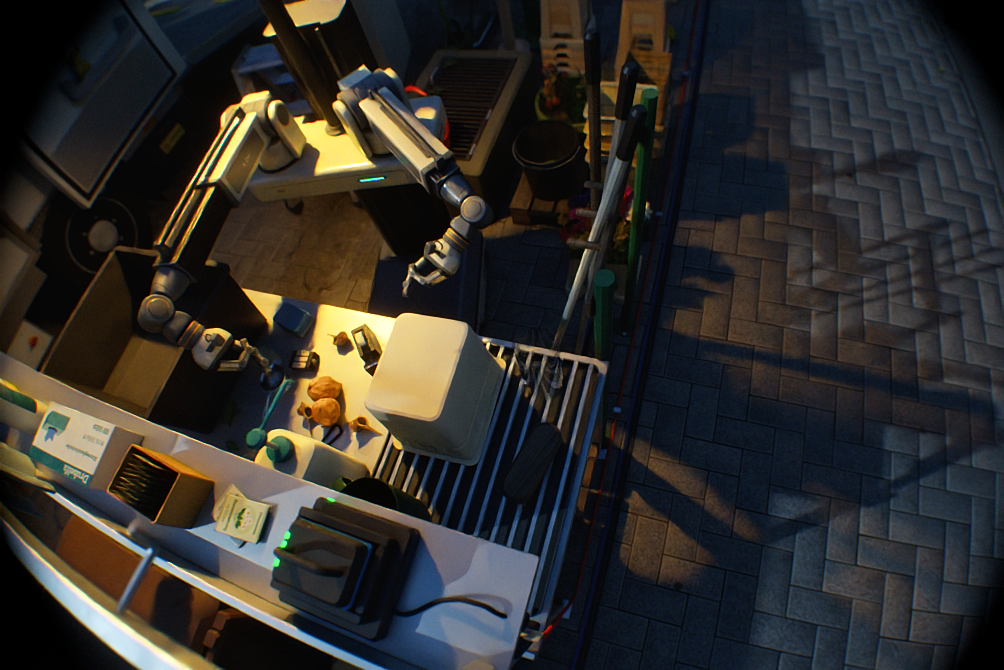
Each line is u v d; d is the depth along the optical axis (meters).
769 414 1.764
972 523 1.468
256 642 1.067
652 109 1.030
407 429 0.903
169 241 0.965
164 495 0.638
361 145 1.199
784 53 2.632
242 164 1.112
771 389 1.804
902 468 1.597
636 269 1.598
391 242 1.920
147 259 1.204
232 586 0.599
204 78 3.559
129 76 2.135
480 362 0.964
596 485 1.753
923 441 1.623
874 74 2.467
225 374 1.183
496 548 0.585
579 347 1.693
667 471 1.736
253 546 0.630
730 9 2.893
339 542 0.530
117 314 1.249
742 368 1.862
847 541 1.531
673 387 1.869
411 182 1.298
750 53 2.672
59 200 2.084
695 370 1.885
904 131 2.256
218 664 0.936
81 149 1.954
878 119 2.313
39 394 0.819
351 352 1.217
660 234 2.191
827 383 1.782
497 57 2.429
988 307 1.788
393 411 0.841
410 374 0.868
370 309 1.930
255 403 1.196
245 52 2.094
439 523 0.995
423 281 1.102
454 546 0.594
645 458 1.768
